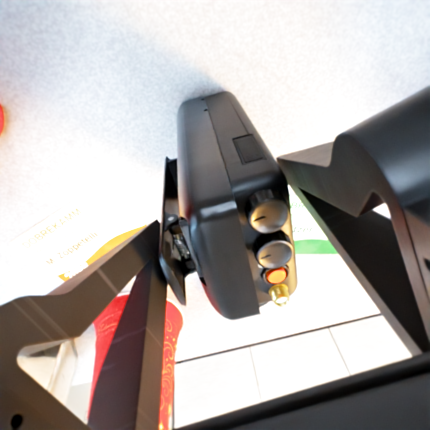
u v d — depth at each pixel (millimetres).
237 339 307
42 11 137
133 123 170
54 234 208
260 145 102
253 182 87
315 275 261
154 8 140
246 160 95
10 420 51
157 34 146
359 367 1292
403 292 63
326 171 57
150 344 89
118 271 89
